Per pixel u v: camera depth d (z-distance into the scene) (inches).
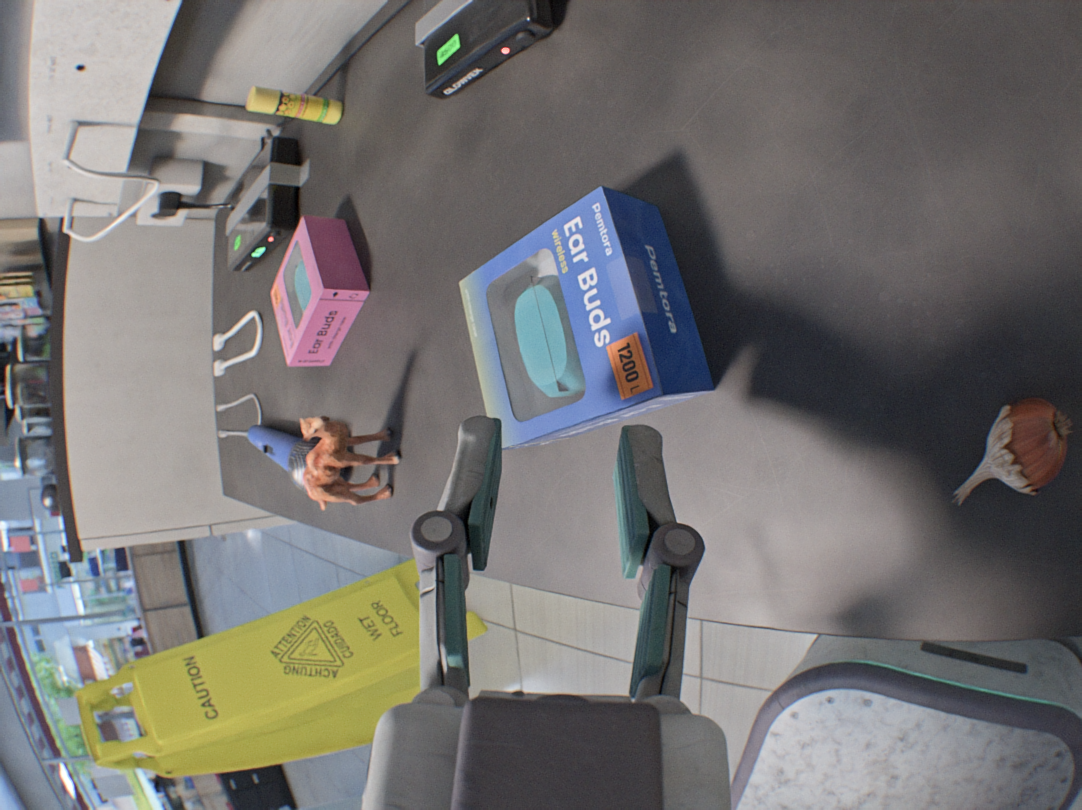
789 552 7.99
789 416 7.98
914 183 6.24
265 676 38.12
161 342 31.24
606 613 38.47
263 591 99.68
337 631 44.04
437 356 14.21
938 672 15.19
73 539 25.55
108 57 11.31
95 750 26.59
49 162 15.50
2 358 43.08
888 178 6.52
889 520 6.83
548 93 11.11
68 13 8.39
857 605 7.12
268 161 20.30
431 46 12.60
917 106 5.96
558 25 10.76
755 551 8.42
